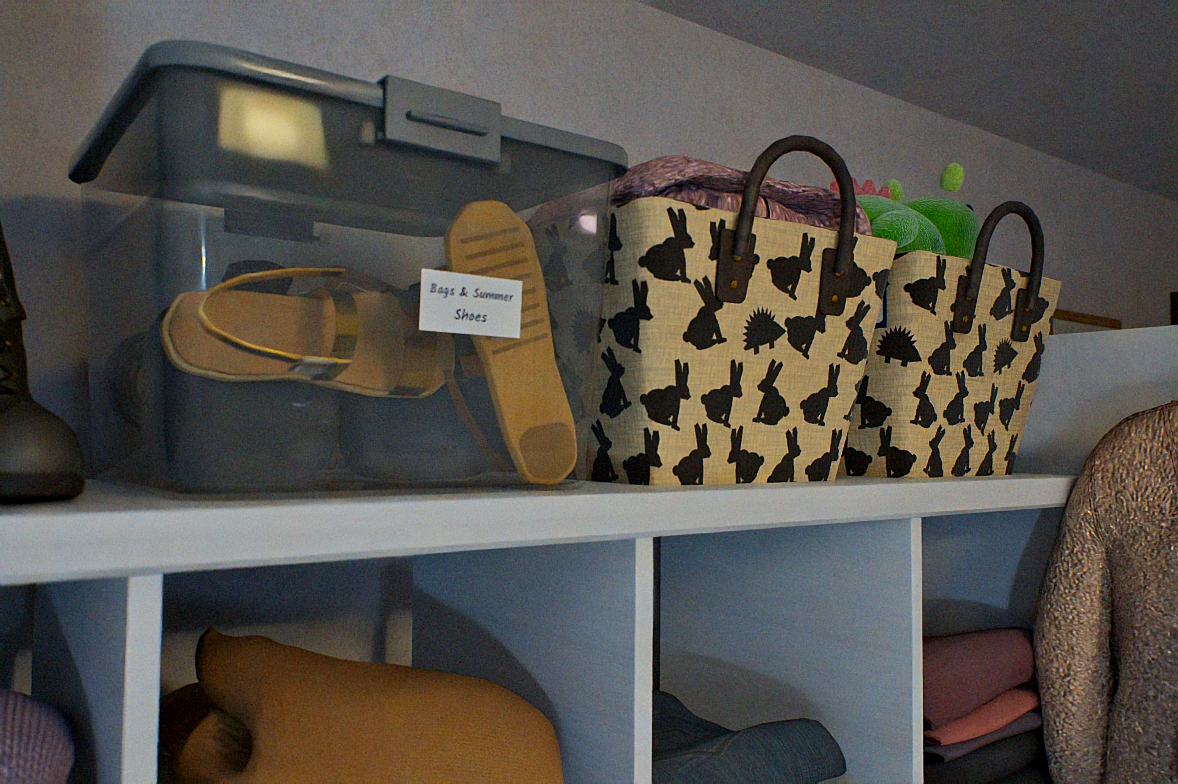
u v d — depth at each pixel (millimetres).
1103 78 1606
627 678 704
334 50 1064
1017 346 1119
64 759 512
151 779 497
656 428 798
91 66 914
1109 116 1793
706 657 1128
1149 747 938
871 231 937
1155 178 2212
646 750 701
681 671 1162
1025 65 1554
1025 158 1979
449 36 1154
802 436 897
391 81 611
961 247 1140
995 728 979
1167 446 992
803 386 887
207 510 514
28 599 867
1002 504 1001
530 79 1225
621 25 1321
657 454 802
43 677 726
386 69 1102
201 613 957
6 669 855
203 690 738
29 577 464
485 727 671
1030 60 1533
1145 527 982
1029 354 1137
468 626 896
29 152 880
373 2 1095
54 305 888
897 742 914
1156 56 1512
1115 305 2205
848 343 914
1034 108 1754
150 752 497
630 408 813
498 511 625
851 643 961
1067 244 2076
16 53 876
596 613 738
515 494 668
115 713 508
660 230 764
